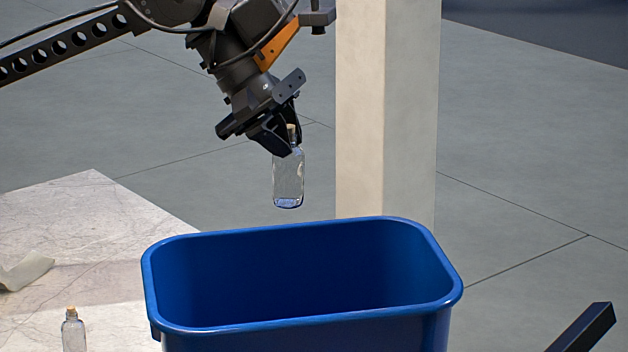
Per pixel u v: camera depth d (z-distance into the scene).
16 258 2.346
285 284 1.623
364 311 1.380
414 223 1.596
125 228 2.470
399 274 1.632
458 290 1.423
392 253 1.627
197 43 1.380
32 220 2.513
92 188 2.671
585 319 1.391
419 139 2.219
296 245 1.605
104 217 2.523
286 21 1.352
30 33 1.365
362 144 2.211
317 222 1.605
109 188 2.669
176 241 1.568
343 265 1.629
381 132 2.158
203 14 1.417
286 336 1.380
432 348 1.432
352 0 2.129
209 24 1.349
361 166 2.230
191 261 1.585
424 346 1.424
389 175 2.197
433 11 2.140
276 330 1.359
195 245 1.578
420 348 1.424
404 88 2.153
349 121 2.225
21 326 2.095
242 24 1.354
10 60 1.402
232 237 1.584
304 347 1.391
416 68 2.157
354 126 2.217
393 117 2.157
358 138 2.216
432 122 2.228
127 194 2.637
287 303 1.633
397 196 2.229
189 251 1.580
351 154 2.246
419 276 1.592
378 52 2.108
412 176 2.238
